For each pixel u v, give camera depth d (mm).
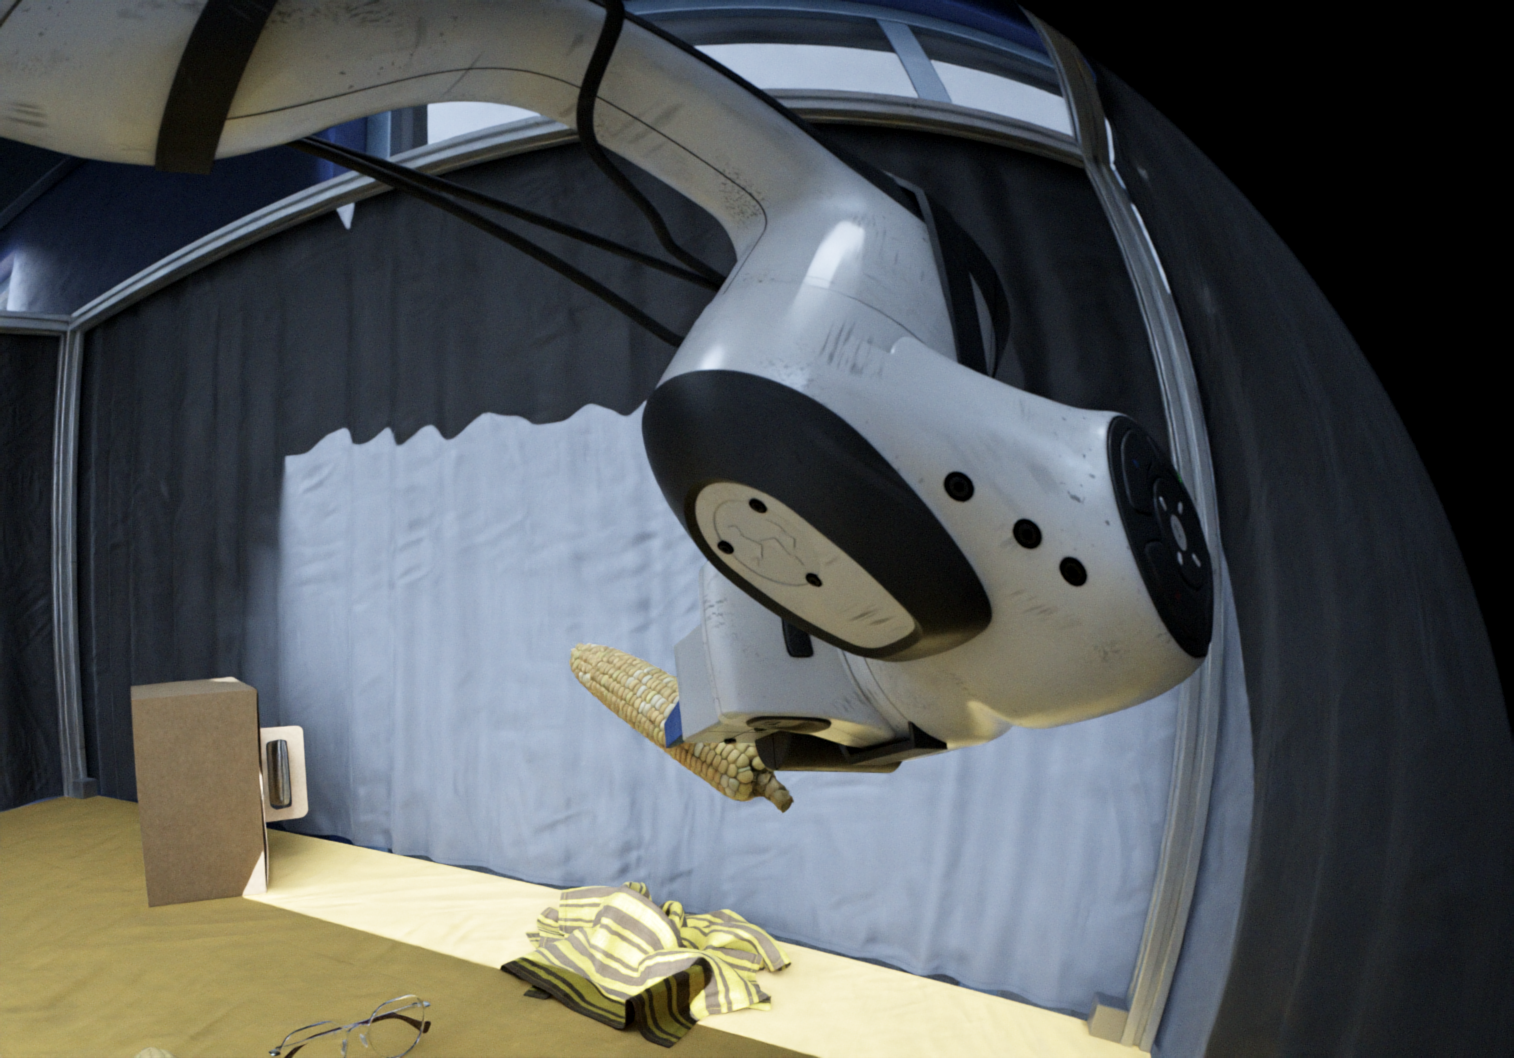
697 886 949
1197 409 356
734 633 277
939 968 788
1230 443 331
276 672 1254
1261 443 244
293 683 1213
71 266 1362
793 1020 703
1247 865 421
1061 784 650
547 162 696
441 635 1031
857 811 794
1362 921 213
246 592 1225
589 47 124
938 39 320
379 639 1105
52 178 1274
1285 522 252
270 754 1063
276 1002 745
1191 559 128
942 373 144
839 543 174
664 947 757
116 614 1435
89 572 1487
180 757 931
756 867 887
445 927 916
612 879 1002
